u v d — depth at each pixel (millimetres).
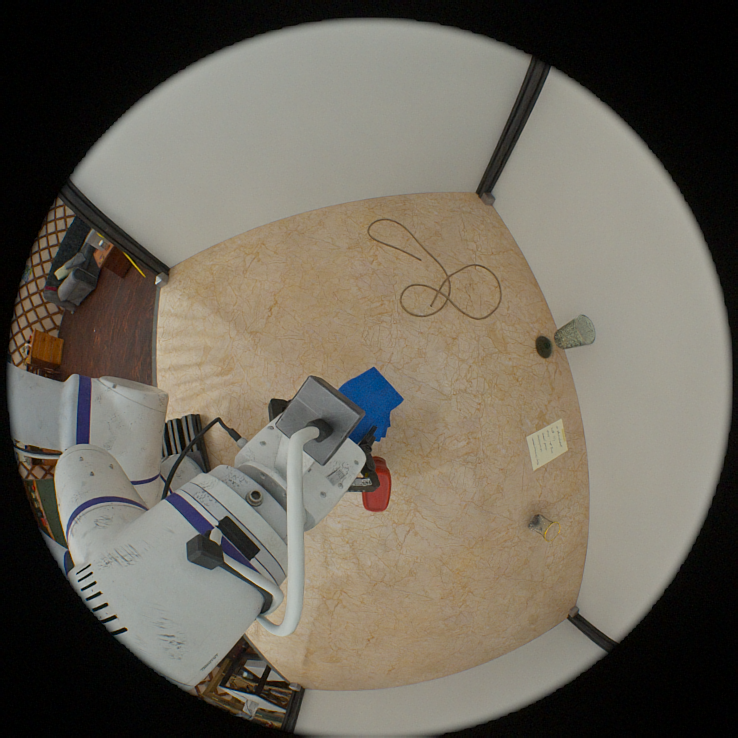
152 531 69
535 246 546
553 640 328
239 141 313
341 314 577
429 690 321
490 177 542
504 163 474
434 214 631
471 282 593
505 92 216
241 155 356
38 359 900
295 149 396
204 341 569
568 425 535
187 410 540
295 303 582
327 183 541
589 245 357
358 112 324
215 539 80
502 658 376
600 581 342
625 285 297
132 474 248
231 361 560
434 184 611
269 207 564
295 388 550
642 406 310
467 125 368
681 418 186
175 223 456
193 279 601
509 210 580
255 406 544
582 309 457
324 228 620
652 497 245
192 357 562
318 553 490
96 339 1469
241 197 488
